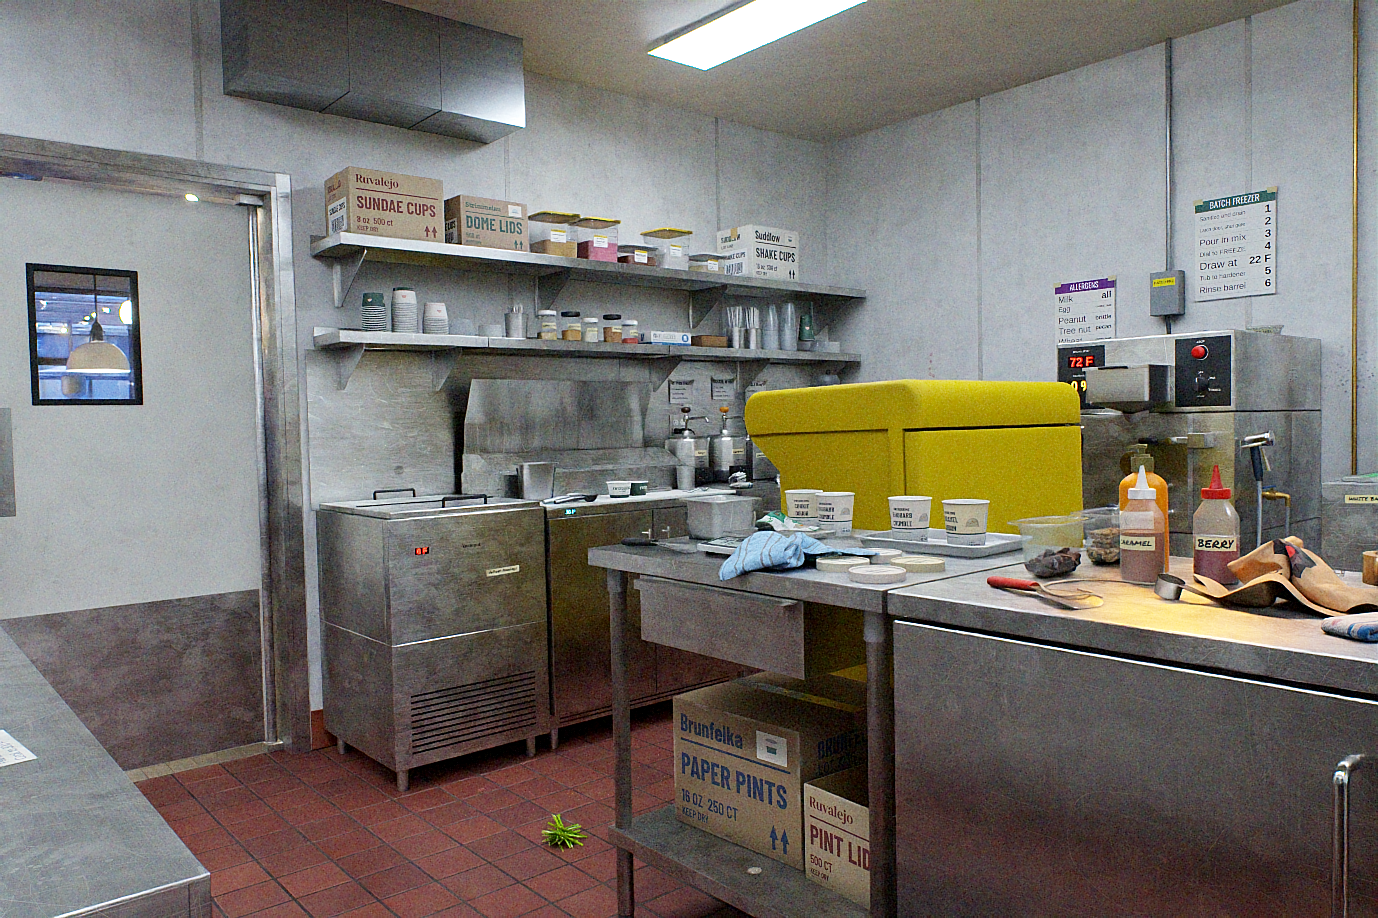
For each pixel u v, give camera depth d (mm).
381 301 3674
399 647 3226
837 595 1741
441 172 4037
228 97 3503
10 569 3194
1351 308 3650
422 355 3982
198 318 3548
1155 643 1318
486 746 3439
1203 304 4045
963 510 2091
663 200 4796
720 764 2255
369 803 3187
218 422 3597
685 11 3712
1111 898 1385
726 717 2234
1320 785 1181
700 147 4945
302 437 3688
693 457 4548
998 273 4752
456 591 3356
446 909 2476
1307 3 3717
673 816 2398
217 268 3587
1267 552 1498
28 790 805
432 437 4016
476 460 3968
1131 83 4231
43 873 651
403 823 3020
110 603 3380
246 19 3269
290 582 3665
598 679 3722
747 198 5161
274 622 3769
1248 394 3265
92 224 3329
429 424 4007
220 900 2548
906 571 1853
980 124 4793
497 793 3251
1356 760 1143
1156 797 1331
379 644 3281
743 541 1989
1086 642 1392
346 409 3784
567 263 4072
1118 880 1376
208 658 3585
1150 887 1342
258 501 3692
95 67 3236
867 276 5356
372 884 2619
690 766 2330
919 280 5100
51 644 3269
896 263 5206
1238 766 1250
